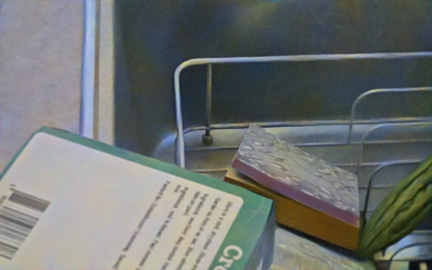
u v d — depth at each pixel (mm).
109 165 416
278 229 755
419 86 993
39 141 425
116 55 793
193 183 410
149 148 971
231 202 403
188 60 913
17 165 415
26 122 738
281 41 947
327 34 945
